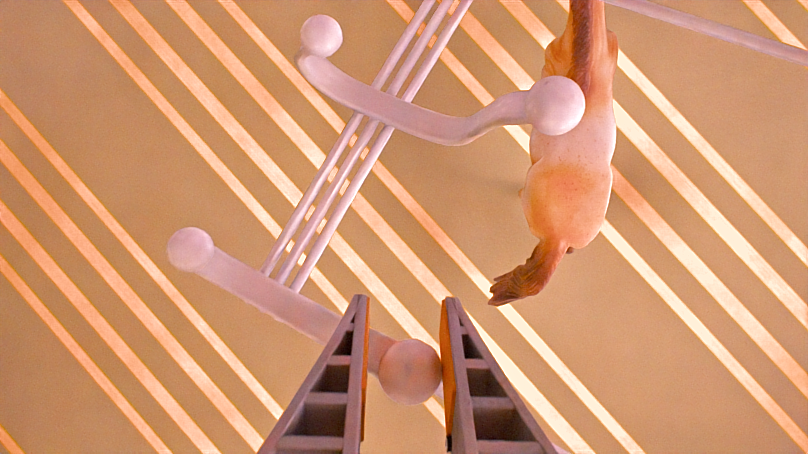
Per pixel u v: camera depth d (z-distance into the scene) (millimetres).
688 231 507
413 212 527
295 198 535
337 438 162
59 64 551
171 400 548
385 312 530
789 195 500
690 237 507
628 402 514
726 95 503
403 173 527
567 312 517
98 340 553
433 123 292
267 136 536
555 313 518
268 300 282
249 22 536
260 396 541
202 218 543
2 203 558
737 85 502
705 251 507
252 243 539
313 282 535
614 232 513
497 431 178
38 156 555
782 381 503
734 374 506
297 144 534
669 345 510
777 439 505
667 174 508
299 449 160
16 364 560
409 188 527
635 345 513
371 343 224
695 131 506
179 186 544
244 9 536
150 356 549
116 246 550
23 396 560
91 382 554
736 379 506
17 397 561
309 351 537
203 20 539
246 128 538
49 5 551
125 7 545
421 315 528
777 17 498
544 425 520
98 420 554
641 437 514
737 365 506
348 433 164
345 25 529
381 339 221
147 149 546
